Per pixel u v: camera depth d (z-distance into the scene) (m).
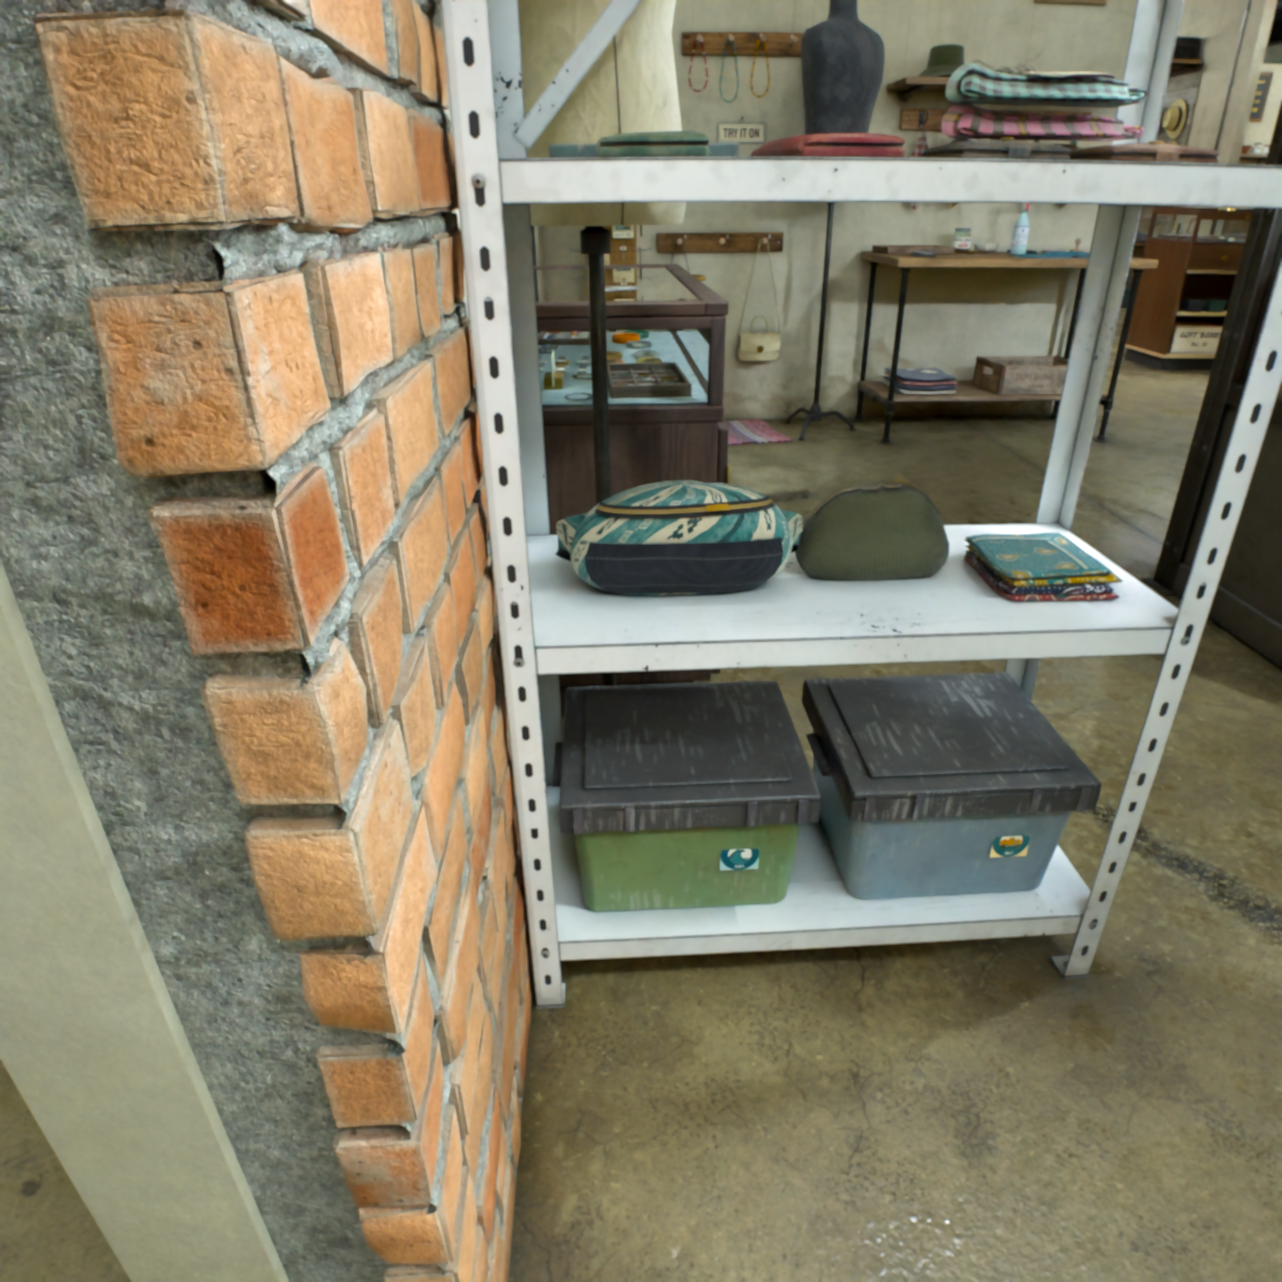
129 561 0.339
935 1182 0.946
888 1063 1.082
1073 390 1.150
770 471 3.431
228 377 0.300
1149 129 0.989
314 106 0.374
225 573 0.333
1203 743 1.709
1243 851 1.423
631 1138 0.997
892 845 1.117
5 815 0.382
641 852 1.098
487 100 0.673
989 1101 1.032
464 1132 0.655
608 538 0.976
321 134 0.384
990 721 1.189
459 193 0.703
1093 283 1.086
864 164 0.711
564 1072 1.075
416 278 0.591
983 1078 1.060
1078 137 0.913
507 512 0.834
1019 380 3.777
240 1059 0.480
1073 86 0.883
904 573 1.048
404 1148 0.506
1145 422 4.184
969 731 1.167
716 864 1.117
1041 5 3.489
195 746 0.381
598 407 1.314
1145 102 0.992
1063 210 3.870
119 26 0.251
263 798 0.385
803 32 3.499
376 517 0.454
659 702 1.241
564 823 1.051
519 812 1.005
